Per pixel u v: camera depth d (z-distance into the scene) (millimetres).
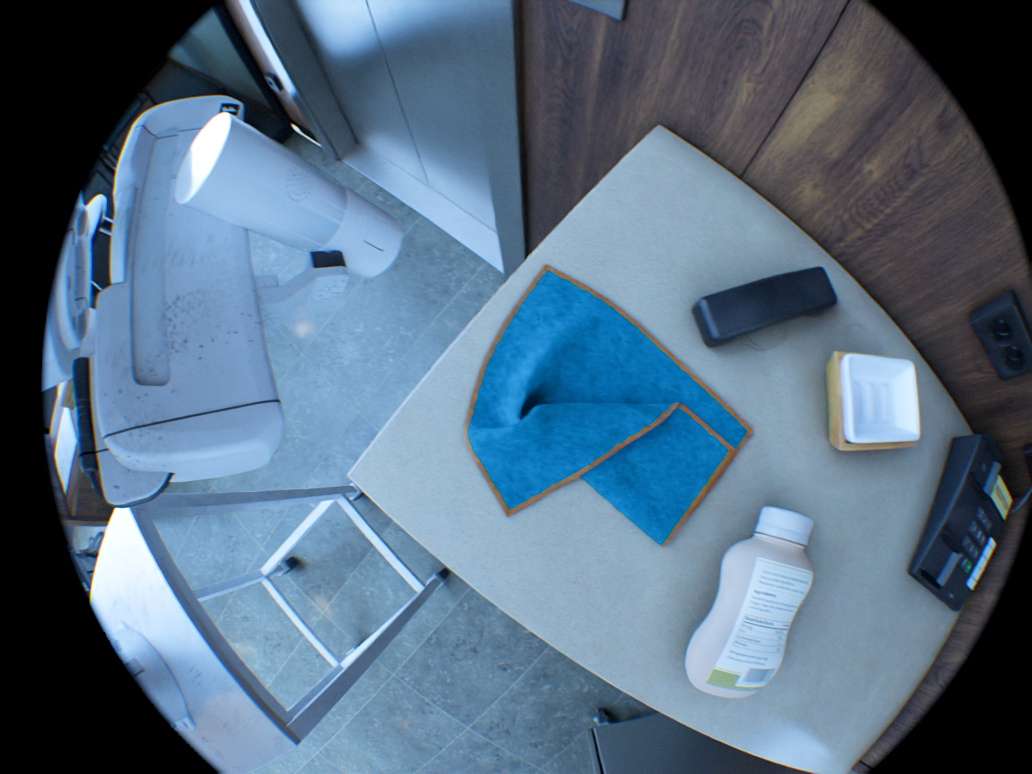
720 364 399
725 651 299
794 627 353
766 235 426
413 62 782
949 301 317
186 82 1655
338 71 1003
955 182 214
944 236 270
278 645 1135
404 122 1085
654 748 856
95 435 87
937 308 340
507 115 608
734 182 437
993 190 170
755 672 291
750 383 396
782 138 350
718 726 333
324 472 1250
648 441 381
